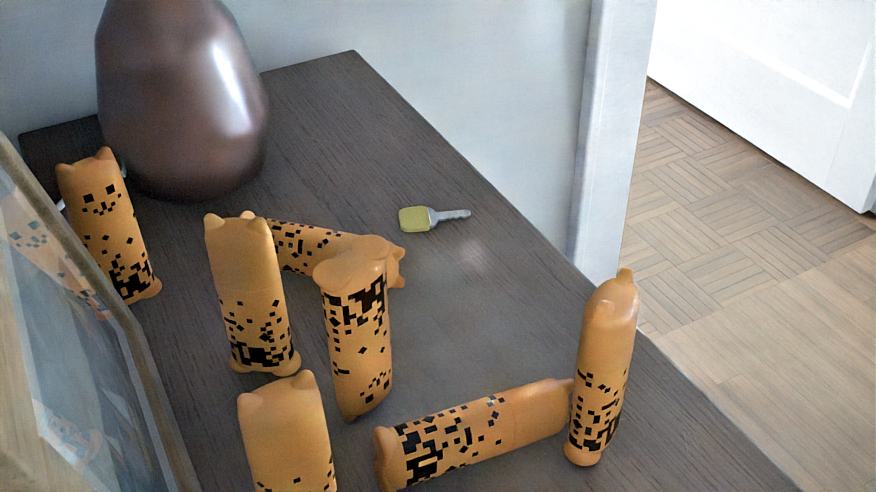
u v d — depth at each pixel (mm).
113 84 582
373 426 473
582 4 972
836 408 1455
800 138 1943
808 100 1888
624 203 1192
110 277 528
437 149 691
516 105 1012
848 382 1500
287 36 819
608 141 1102
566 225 1183
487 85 973
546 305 546
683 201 1926
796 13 1855
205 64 580
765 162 2041
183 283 570
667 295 1685
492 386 494
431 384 496
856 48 1746
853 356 1548
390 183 655
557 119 1058
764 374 1519
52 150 702
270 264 451
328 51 849
